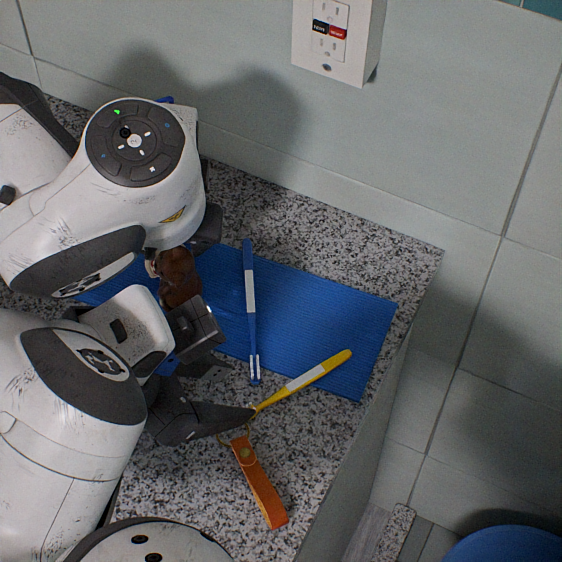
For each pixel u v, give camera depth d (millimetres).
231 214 1153
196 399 1022
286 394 1015
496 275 1121
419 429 1511
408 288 1098
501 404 1339
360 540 1803
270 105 1071
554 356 1192
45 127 751
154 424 851
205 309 830
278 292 1089
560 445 1351
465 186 1027
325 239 1134
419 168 1039
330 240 1133
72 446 657
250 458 976
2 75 751
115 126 702
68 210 711
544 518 1551
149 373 793
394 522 1750
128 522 500
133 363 774
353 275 1107
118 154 702
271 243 1131
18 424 665
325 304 1081
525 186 985
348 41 883
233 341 1055
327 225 1145
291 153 1120
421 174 1045
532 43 845
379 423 1402
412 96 961
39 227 716
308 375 1025
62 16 1118
